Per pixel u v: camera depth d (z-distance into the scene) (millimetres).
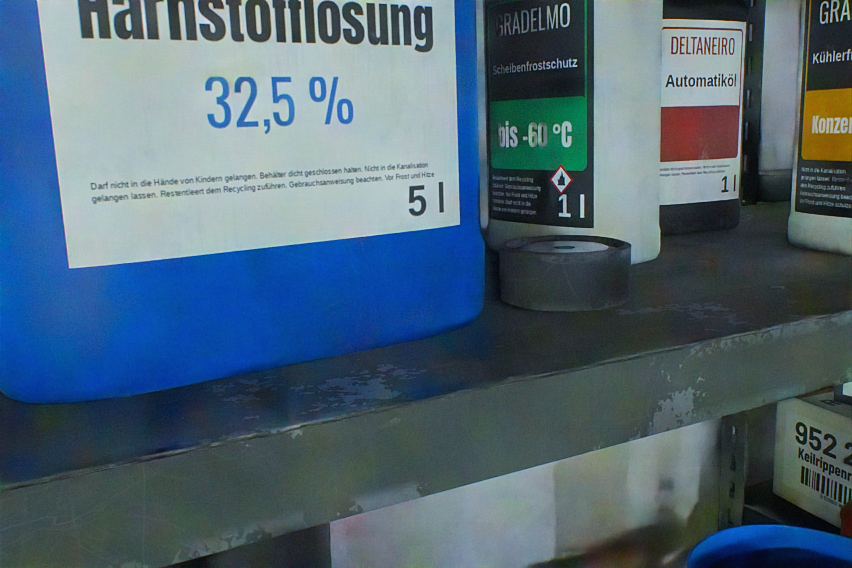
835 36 453
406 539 879
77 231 239
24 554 201
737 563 595
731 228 579
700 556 573
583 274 345
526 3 453
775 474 1057
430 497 885
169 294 254
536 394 268
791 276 411
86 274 243
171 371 258
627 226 446
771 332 318
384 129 286
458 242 313
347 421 237
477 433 259
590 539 1006
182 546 219
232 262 264
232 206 261
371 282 291
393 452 246
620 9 423
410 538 881
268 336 273
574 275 344
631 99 434
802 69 480
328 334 285
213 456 220
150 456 212
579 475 981
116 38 236
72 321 243
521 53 462
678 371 297
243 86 257
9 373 246
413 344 309
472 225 319
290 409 242
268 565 606
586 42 430
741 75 559
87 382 248
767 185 946
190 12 245
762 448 1133
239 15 253
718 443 1089
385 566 872
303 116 269
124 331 249
